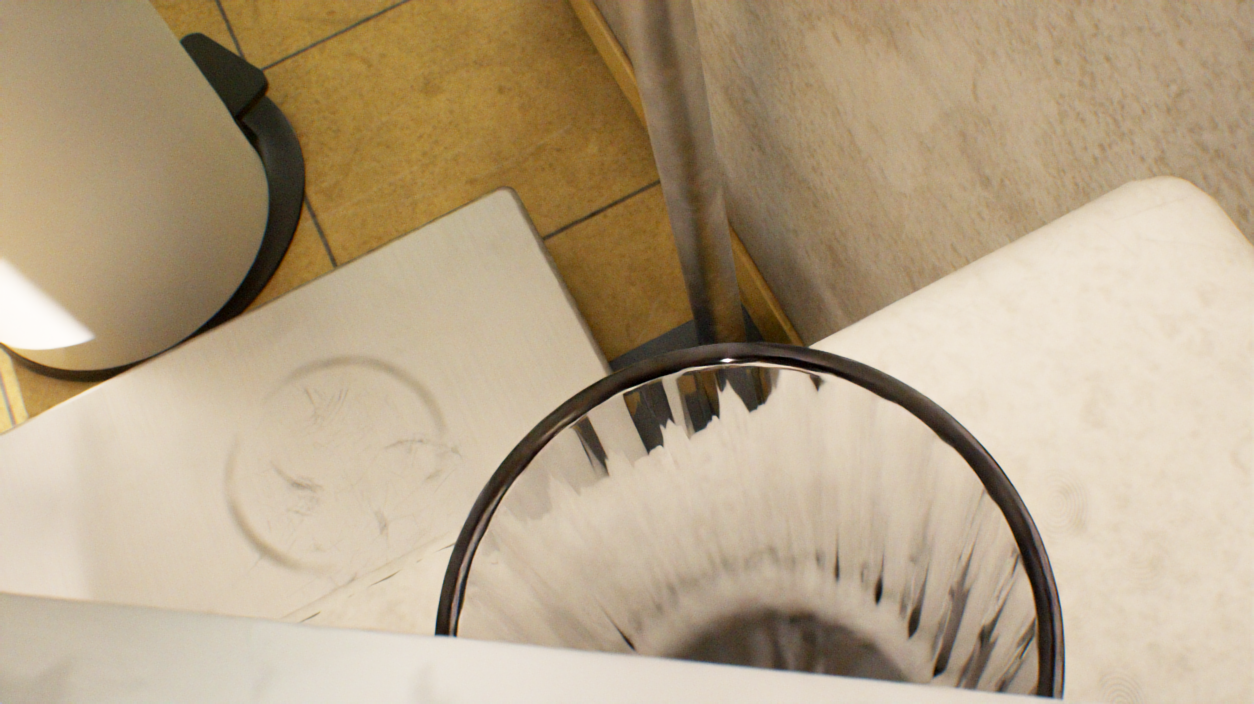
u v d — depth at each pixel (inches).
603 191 50.31
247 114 53.35
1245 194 14.91
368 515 41.39
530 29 53.79
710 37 35.33
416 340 43.63
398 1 55.24
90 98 39.68
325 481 42.03
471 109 52.59
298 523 41.58
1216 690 8.92
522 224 44.89
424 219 50.82
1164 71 15.27
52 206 40.79
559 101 52.20
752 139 36.42
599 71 52.53
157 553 41.78
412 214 50.98
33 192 39.95
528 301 43.68
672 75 28.72
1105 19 15.94
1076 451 9.69
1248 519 9.34
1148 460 9.60
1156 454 9.61
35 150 38.93
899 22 22.19
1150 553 9.34
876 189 27.89
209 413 43.52
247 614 40.60
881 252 29.80
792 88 30.23
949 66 21.09
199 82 46.56
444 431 42.20
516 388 42.49
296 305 44.75
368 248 50.62
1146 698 8.96
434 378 42.99
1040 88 18.45
